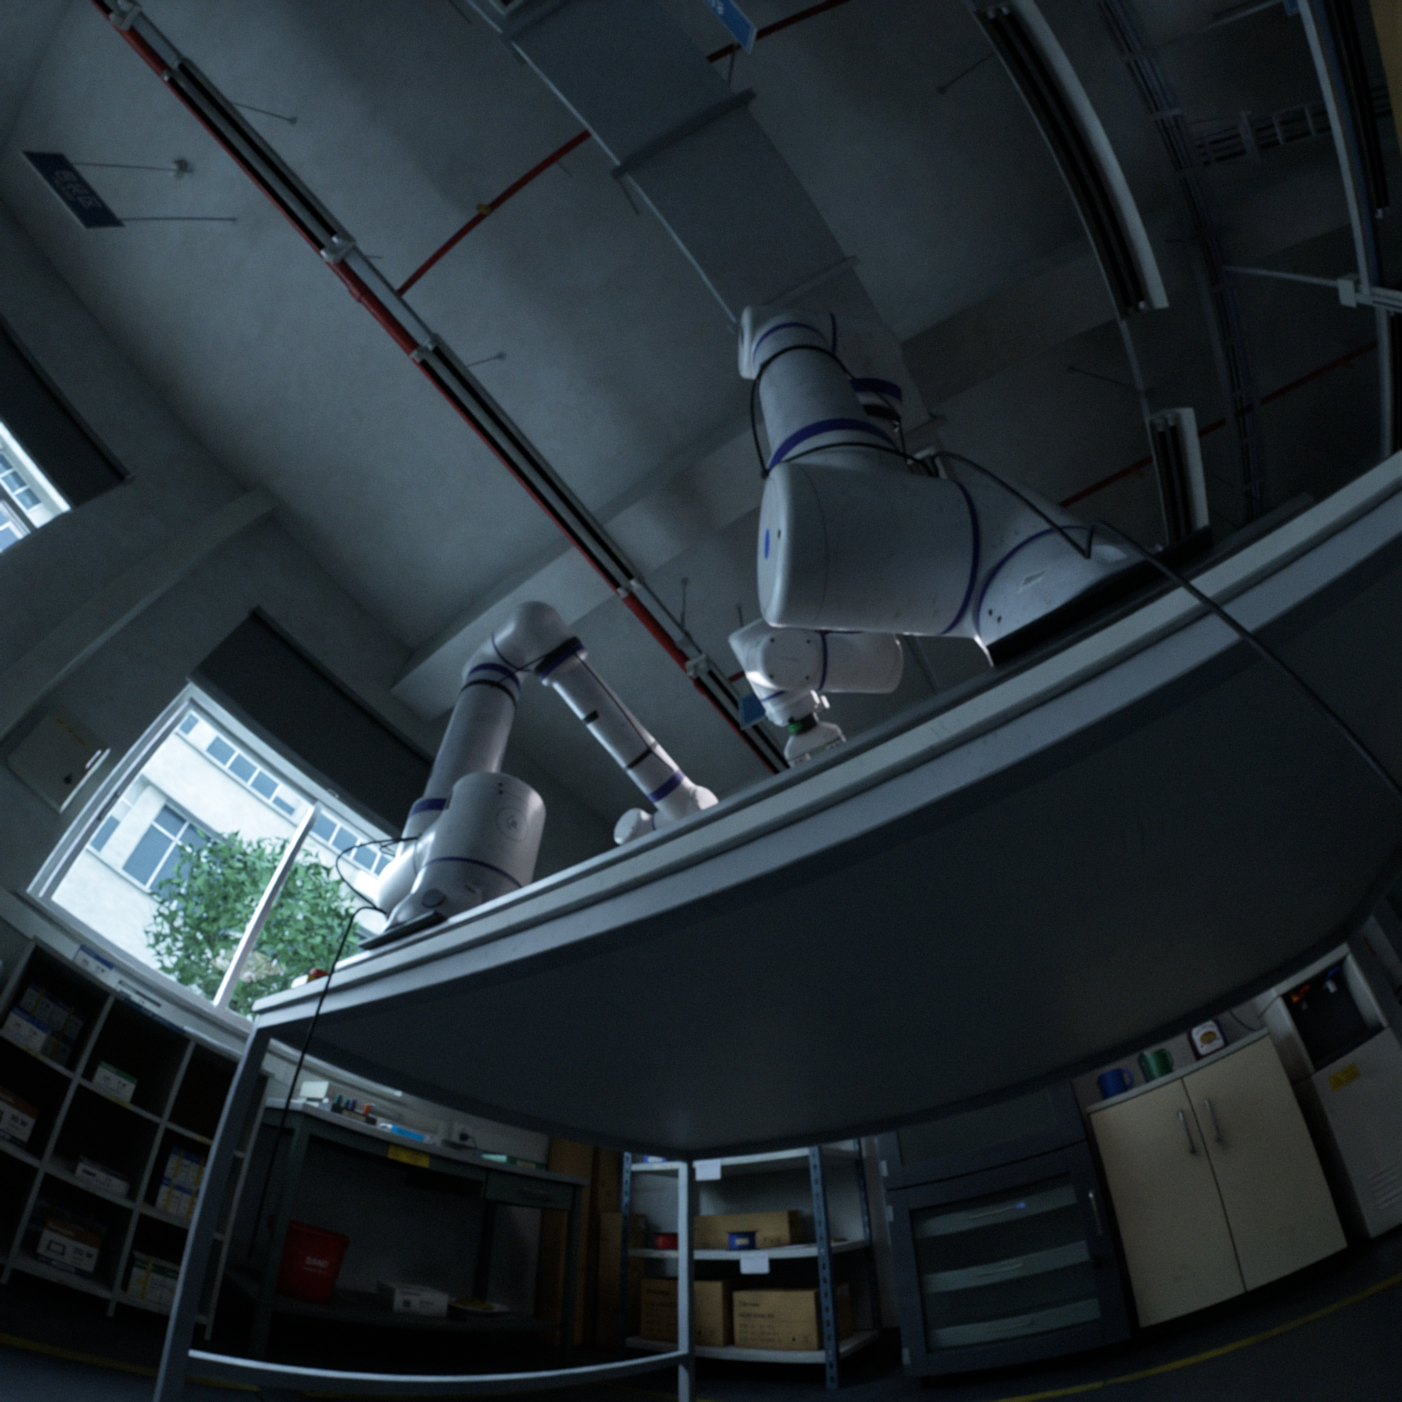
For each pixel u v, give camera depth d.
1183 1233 0.781
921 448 1.749
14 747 1.097
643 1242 1.916
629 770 1.288
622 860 0.477
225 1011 1.489
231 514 2.174
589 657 3.192
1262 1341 0.381
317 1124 1.135
